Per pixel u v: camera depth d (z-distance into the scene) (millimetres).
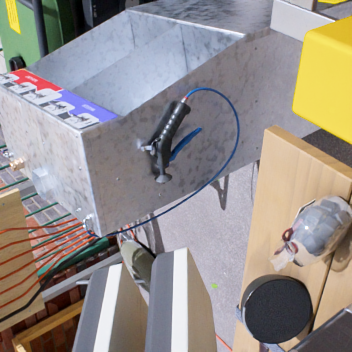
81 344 102
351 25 546
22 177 3791
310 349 581
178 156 1089
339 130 547
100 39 1387
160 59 1251
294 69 1217
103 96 1191
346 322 610
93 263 3198
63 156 1028
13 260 2413
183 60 1295
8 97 1166
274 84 1193
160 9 1350
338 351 579
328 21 590
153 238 2816
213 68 1061
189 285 109
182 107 1011
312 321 745
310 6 602
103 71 1167
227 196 2109
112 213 1035
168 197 1115
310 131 1344
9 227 2299
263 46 1127
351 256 632
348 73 511
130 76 1216
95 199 996
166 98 1014
